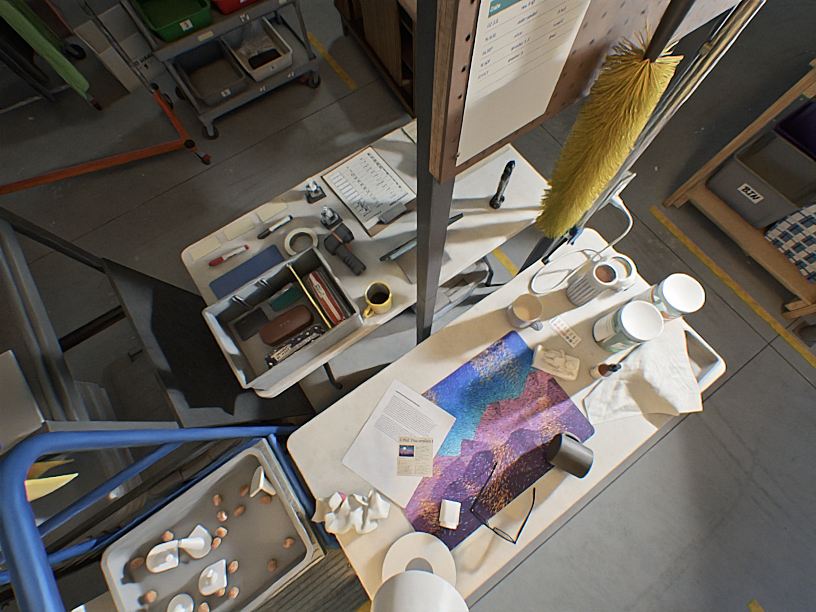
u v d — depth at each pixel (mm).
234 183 2181
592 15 336
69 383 681
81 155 2256
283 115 2342
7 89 2434
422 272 762
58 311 1934
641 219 2078
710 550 1563
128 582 894
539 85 375
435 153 389
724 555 1557
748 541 1573
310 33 2575
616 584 1528
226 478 980
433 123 357
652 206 2104
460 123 348
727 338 1855
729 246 2019
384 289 1114
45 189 2179
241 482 977
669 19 339
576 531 1590
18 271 737
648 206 2105
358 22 2335
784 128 1994
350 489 982
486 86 324
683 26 470
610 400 1047
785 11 2603
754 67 2437
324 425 1035
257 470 971
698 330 1870
